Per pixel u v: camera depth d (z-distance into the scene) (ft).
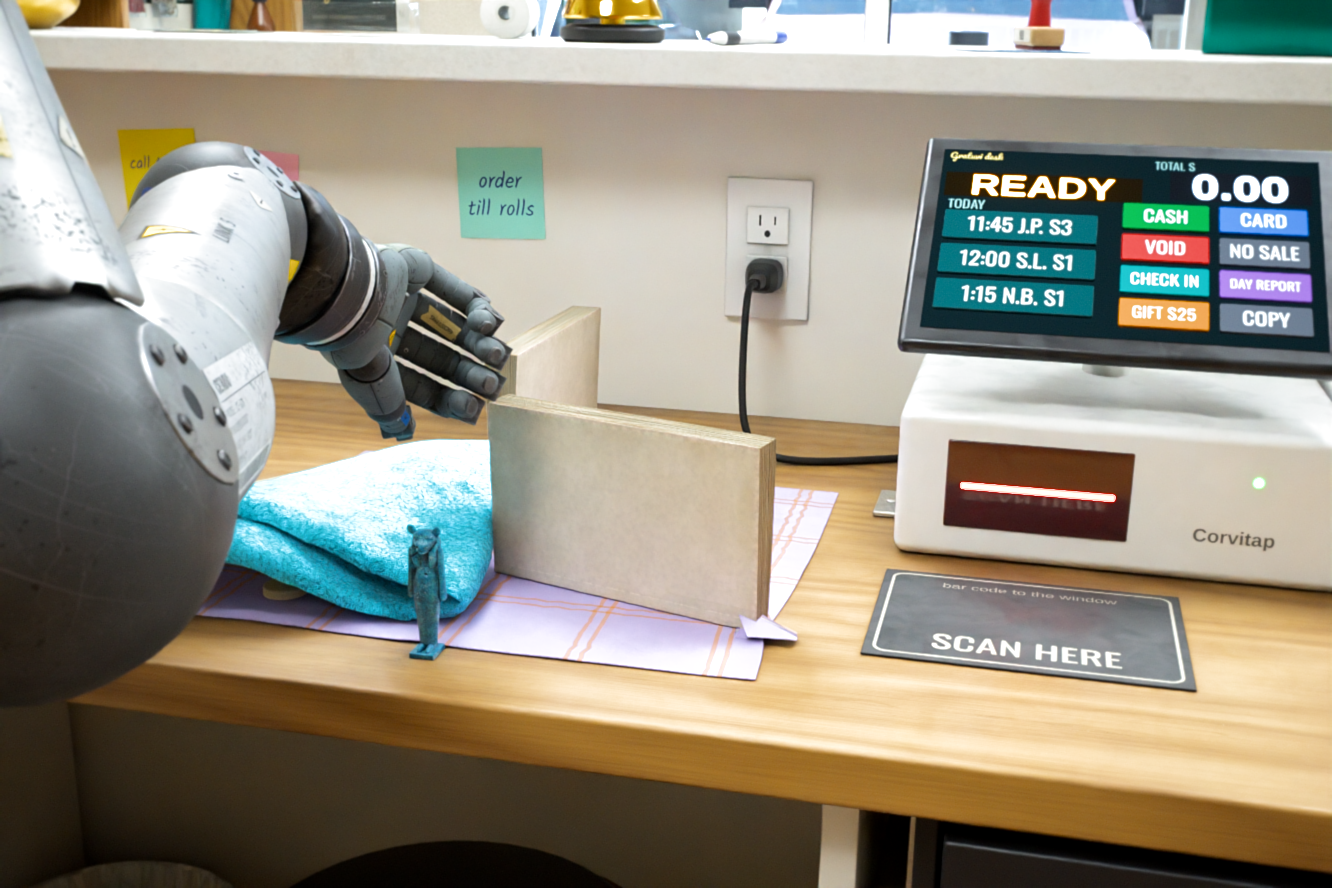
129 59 4.045
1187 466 2.928
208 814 5.014
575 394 3.673
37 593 0.982
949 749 2.301
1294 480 2.887
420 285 2.559
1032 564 3.076
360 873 3.738
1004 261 3.115
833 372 4.095
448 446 3.137
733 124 3.980
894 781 2.285
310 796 4.894
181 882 4.747
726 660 2.594
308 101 4.252
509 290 4.258
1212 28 3.609
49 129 1.130
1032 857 2.274
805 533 3.229
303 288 2.200
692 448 2.661
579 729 2.393
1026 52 3.548
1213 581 2.999
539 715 2.405
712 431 2.690
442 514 2.930
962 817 2.273
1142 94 3.457
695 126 4.006
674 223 4.091
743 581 2.685
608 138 4.072
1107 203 3.184
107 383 1.014
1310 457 2.868
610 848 4.671
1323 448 2.860
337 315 2.243
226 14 11.820
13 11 1.184
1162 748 2.315
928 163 3.330
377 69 3.885
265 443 1.406
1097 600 2.877
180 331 1.249
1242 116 3.676
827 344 4.078
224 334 1.353
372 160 4.253
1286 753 2.305
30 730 4.763
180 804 5.031
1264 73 3.384
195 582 1.080
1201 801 2.176
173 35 4.009
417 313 2.676
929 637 2.696
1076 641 2.688
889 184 3.924
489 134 4.149
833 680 2.532
